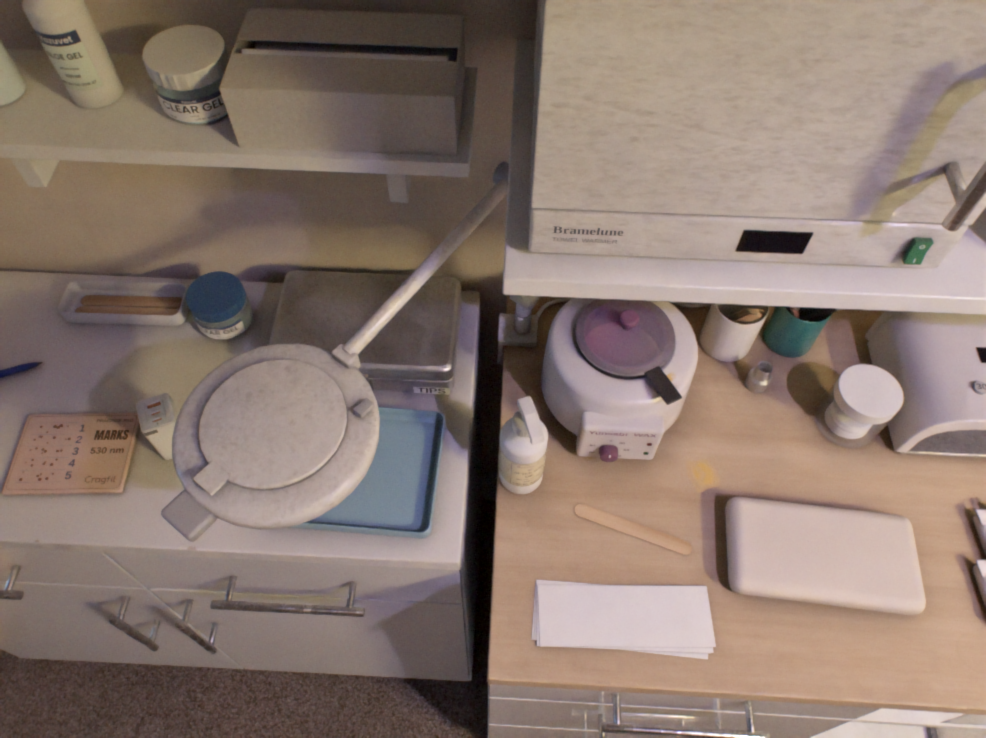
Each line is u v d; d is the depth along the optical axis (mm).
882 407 967
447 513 983
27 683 1631
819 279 661
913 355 1014
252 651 1424
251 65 737
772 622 912
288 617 1211
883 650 895
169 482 1006
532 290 672
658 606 918
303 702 1610
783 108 526
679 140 553
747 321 1033
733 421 1054
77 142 782
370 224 1096
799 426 1050
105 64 783
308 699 1613
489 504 1843
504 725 1225
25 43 880
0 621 1323
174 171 1032
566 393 969
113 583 1102
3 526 974
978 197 525
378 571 997
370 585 1050
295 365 738
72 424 1042
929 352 1004
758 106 526
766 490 1000
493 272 1170
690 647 894
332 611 1017
